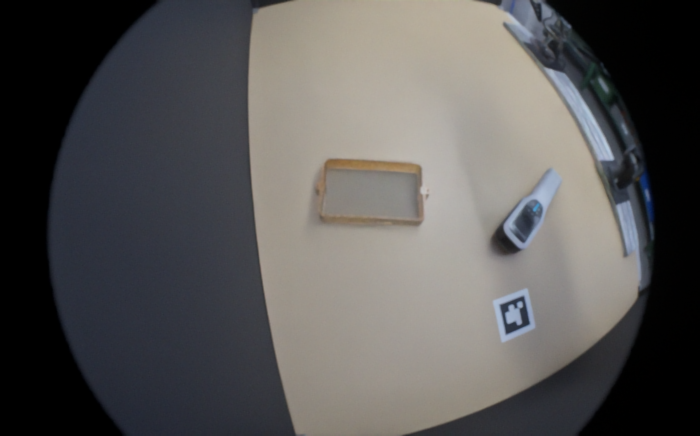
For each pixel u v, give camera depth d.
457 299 0.524
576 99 0.651
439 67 0.689
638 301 0.453
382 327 0.512
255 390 0.352
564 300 0.514
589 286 0.519
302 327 0.513
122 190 0.169
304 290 0.532
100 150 0.136
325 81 0.671
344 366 0.493
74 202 0.106
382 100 0.651
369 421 0.462
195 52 0.317
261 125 0.635
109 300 0.134
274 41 0.731
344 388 0.481
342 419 0.464
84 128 0.108
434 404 0.468
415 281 0.534
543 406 0.340
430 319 0.514
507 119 0.642
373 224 0.565
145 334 0.167
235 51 0.554
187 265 0.265
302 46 0.717
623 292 0.505
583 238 0.552
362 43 0.717
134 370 0.137
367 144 0.615
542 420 0.291
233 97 0.525
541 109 0.659
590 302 0.508
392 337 0.507
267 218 0.571
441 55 0.706
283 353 0.500
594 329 0.487
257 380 0.373
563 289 0.521
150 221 0.208
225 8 0.448
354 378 0.486
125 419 0.094
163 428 0.135
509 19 0.822
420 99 0.653
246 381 0.333
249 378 0.346
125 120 0.169
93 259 0.125
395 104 0.647
